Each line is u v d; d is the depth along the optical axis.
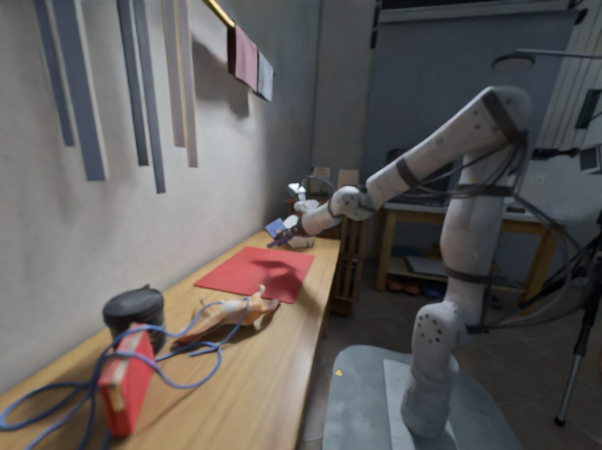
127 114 0.487
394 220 1.640
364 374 0.720
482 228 0.418
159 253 0.614
